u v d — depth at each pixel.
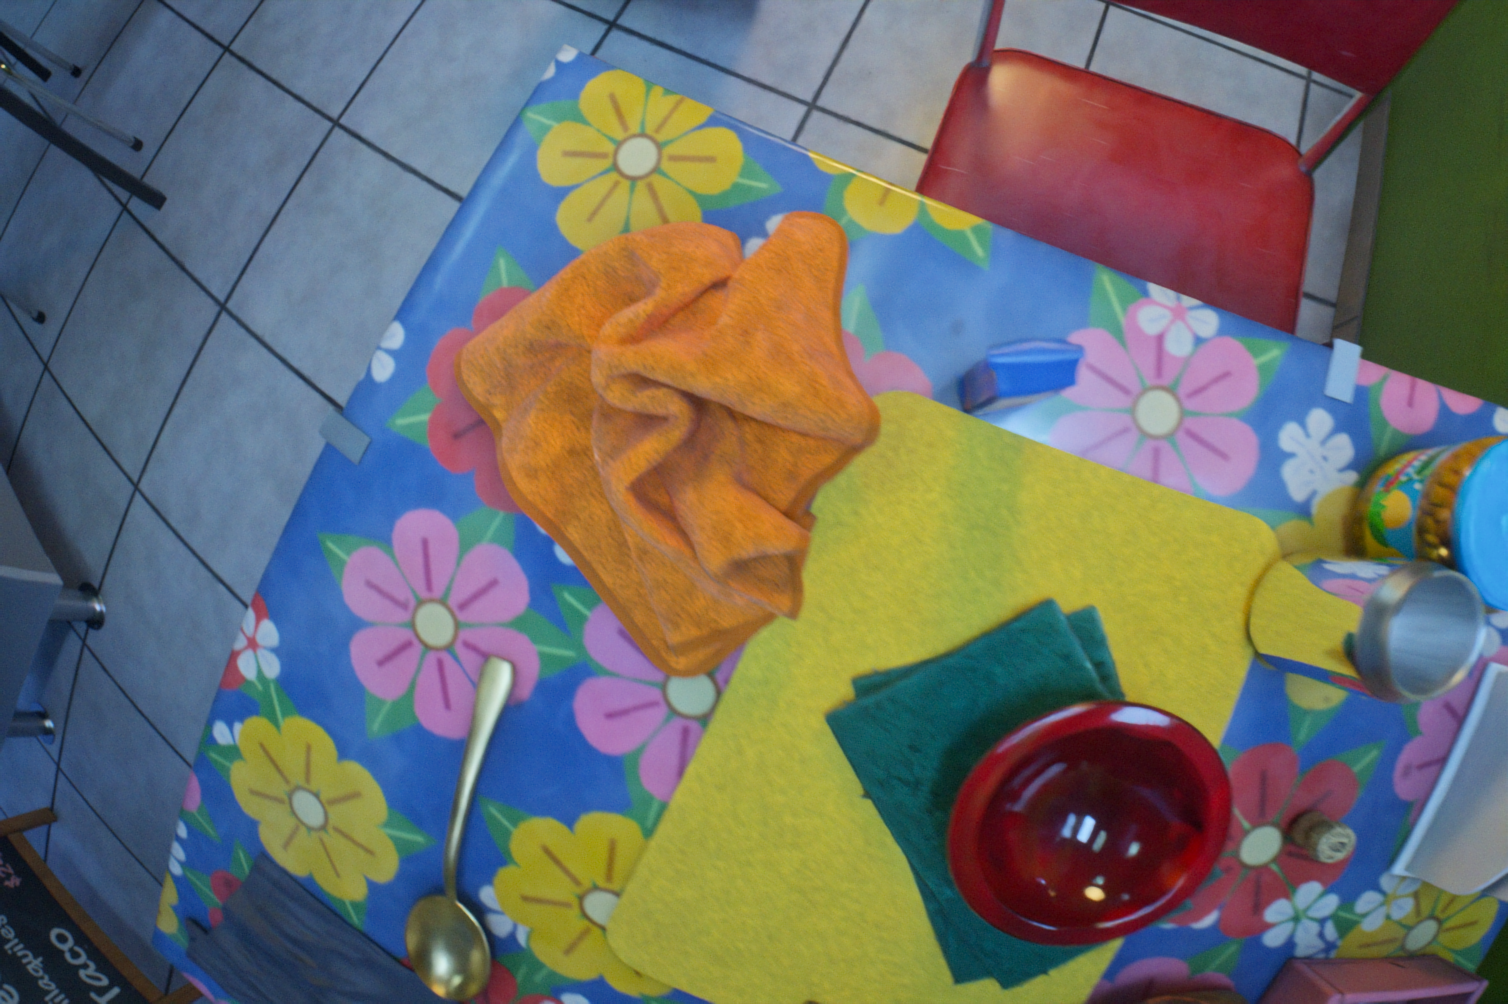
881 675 0.323
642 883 0.261
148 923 0.404
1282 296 0.717
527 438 0.358
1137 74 1.358
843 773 0.300
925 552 0.357
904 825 0.280
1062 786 0.280
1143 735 0.272
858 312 0.422
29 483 0.852
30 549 0.657
